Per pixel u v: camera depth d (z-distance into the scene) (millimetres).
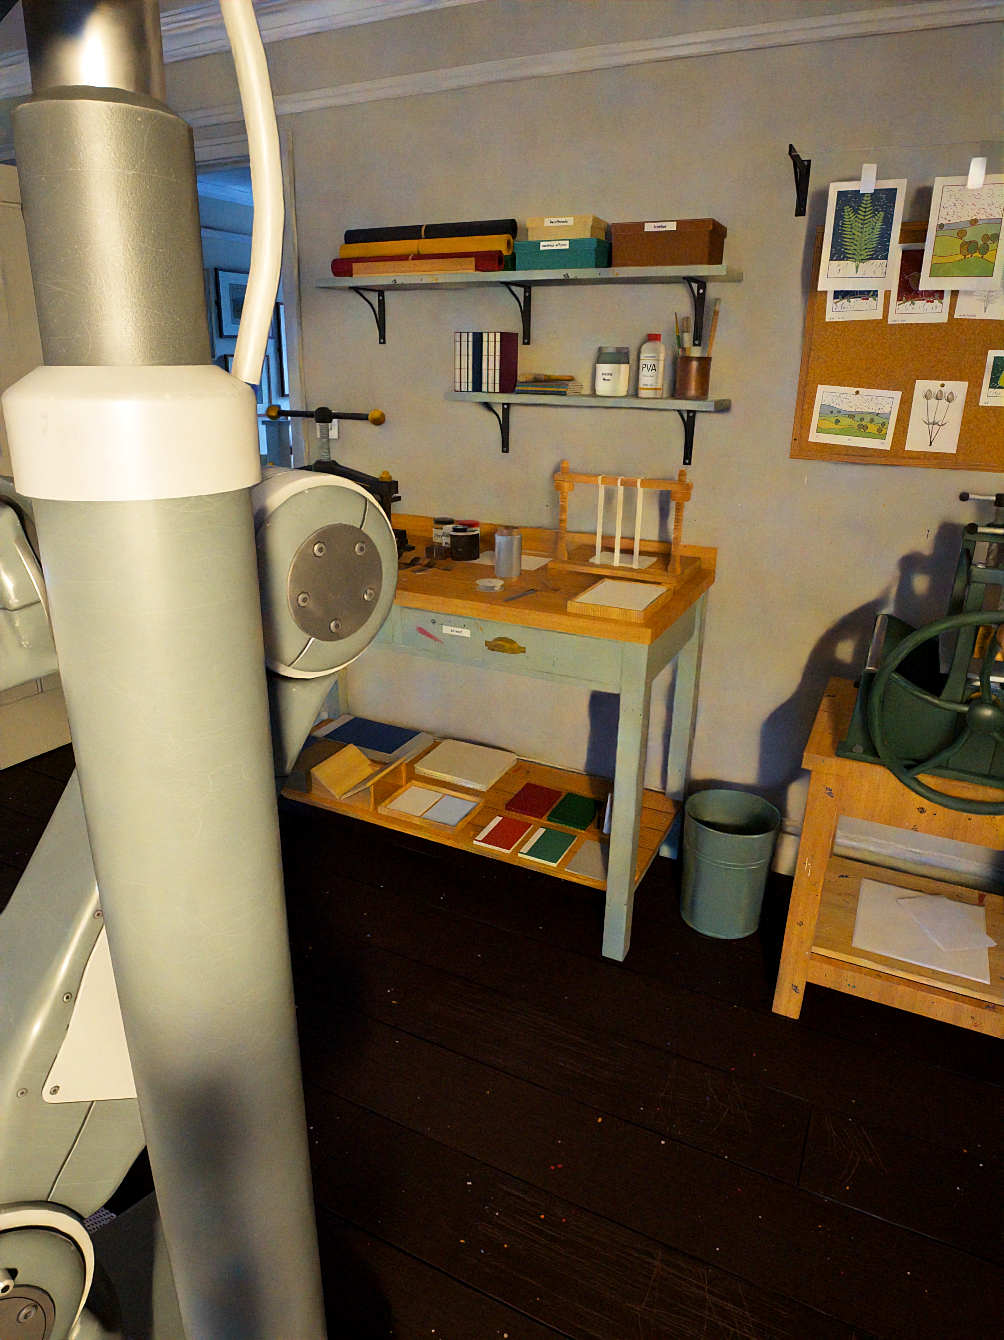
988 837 1604
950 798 1565
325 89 2358
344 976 2020
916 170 1819
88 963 362
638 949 2126
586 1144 1588
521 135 2177
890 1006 1937
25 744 3033
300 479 382
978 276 1650
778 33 1843
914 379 1933
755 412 2124
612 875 2014
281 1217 274
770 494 2167
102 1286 436
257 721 225
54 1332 364
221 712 212
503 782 2539
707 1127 1625
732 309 2076
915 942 1878
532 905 2294
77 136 167
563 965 2066
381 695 2954
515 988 1988
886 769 1640
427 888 2362
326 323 2610
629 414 2270
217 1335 282
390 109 2314
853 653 2190
